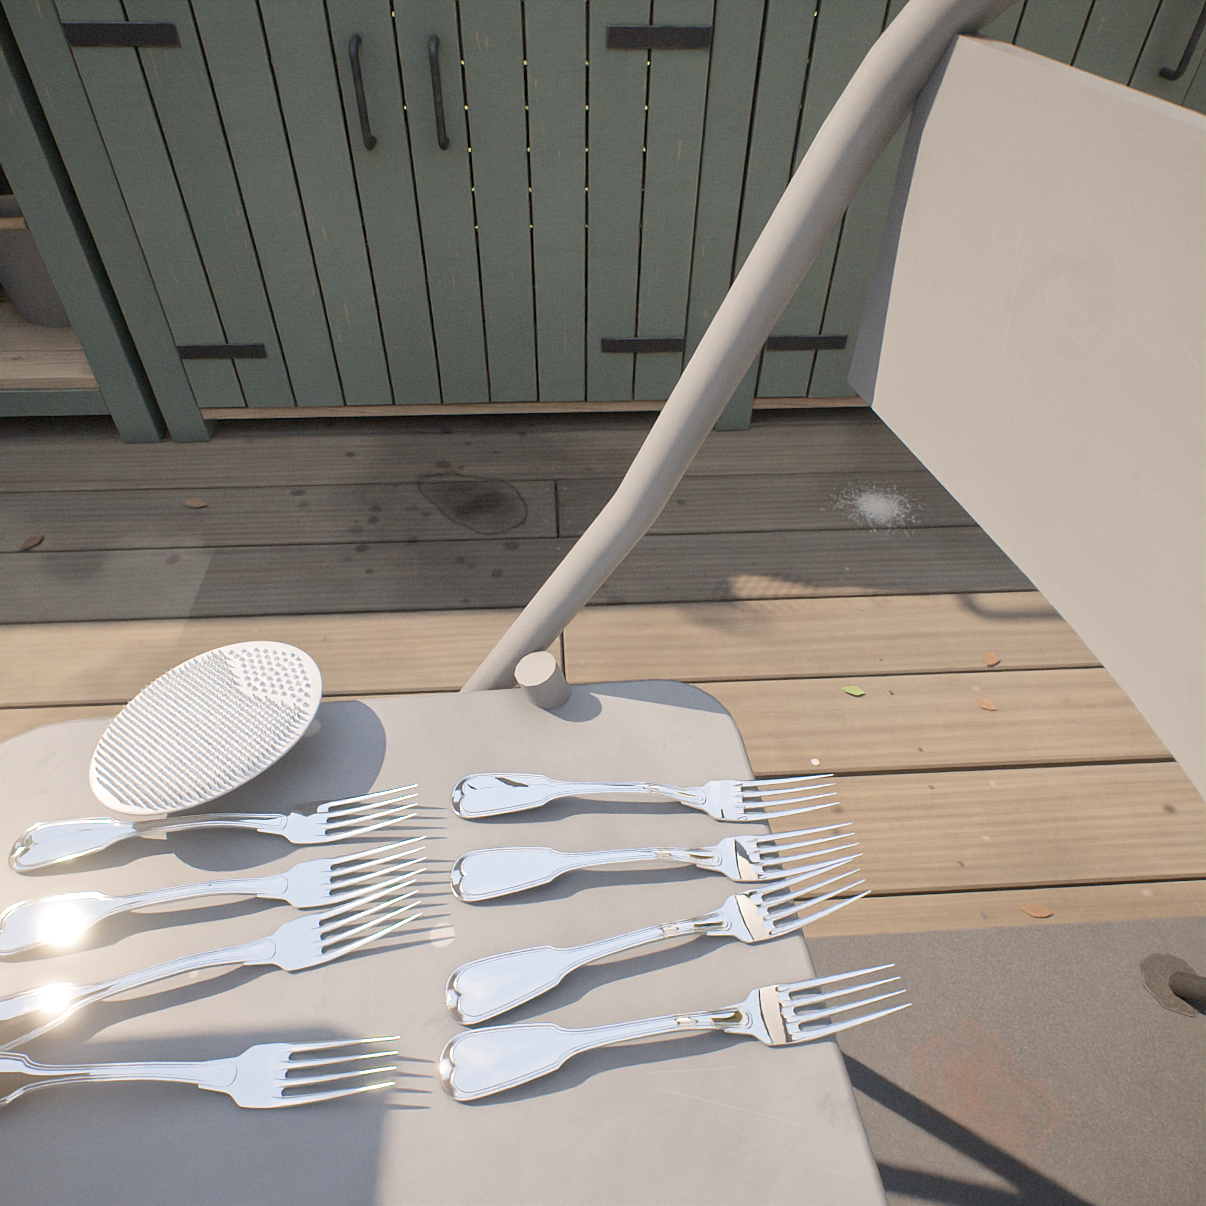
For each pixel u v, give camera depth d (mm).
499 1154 289
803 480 1355
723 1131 295
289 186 1136
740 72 1081
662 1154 290
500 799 383
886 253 301
